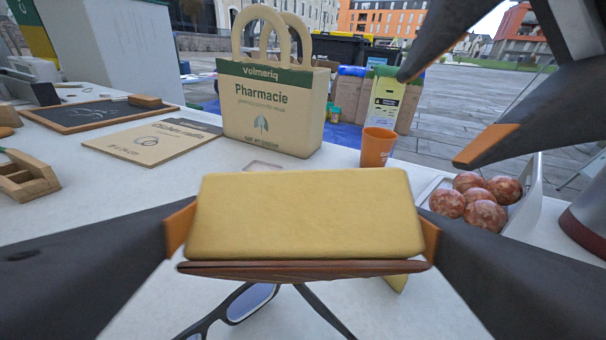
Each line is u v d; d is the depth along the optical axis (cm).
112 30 108.6
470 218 30.9
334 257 7.5
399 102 251.3
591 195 34.4
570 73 10.2
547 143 9.8
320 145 58.2
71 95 79.6
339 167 50.3
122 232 5.7
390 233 7.6
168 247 7.0
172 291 23.5
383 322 22.6
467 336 22.2
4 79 70.2
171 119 65.7
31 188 33.0
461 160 10.2
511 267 5.1
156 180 40.3
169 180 40.6
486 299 5.4
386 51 340.5
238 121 55.5
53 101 68.9
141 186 38.4
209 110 322.0
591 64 9.7
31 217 30.6
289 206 8.4
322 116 54.0
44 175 33.9
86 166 42.3
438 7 8.6
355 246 7.5
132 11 113.7
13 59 102.4
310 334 21.1
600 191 33.2
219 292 23.8
